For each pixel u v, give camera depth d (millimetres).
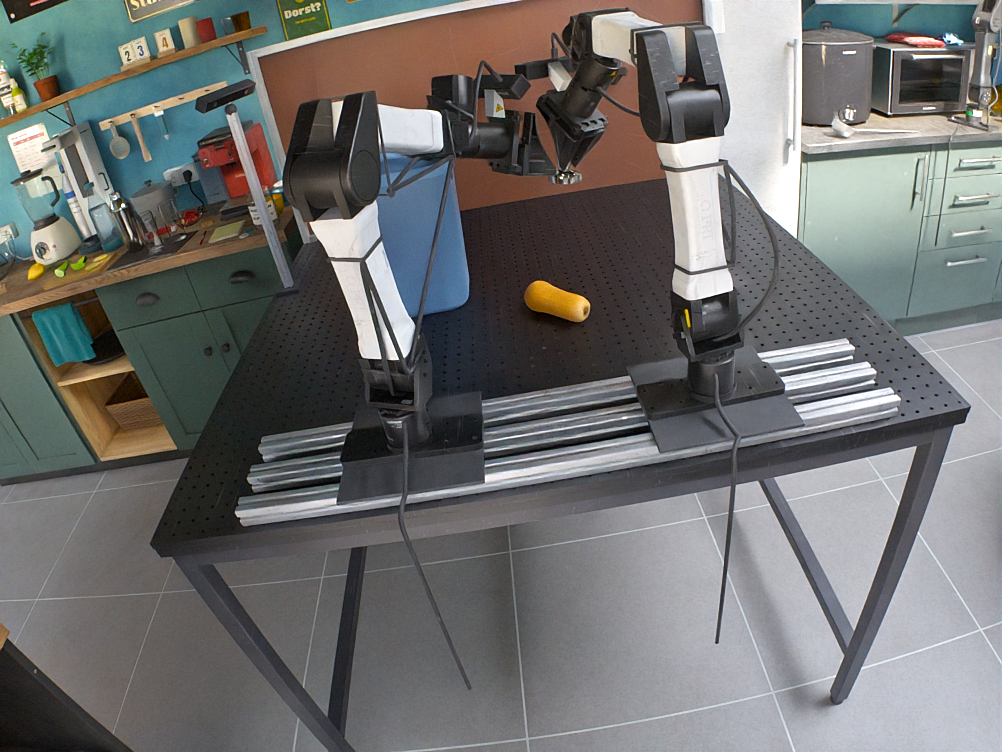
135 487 2408
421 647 1651
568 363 1046
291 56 1482
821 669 1403
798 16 1626
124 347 2133
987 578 1487
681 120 681
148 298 2016
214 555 861
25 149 2180
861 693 1326
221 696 1571
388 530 837
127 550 2100
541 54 1538
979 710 1205
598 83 919
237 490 901
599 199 1671
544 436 868
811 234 2091
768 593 1618
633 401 932
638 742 1345
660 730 1361
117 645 1739
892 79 1981
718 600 1631
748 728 1322
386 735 1442
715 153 708
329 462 877
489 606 1735
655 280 1241
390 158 1234
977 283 2249
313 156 644
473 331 1181
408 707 1503
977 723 1181
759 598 1611
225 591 937
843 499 1834
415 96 1574
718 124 692
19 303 1949
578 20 853
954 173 1983
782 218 1988
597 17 799
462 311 1254
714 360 810
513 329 1165
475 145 926
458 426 875
